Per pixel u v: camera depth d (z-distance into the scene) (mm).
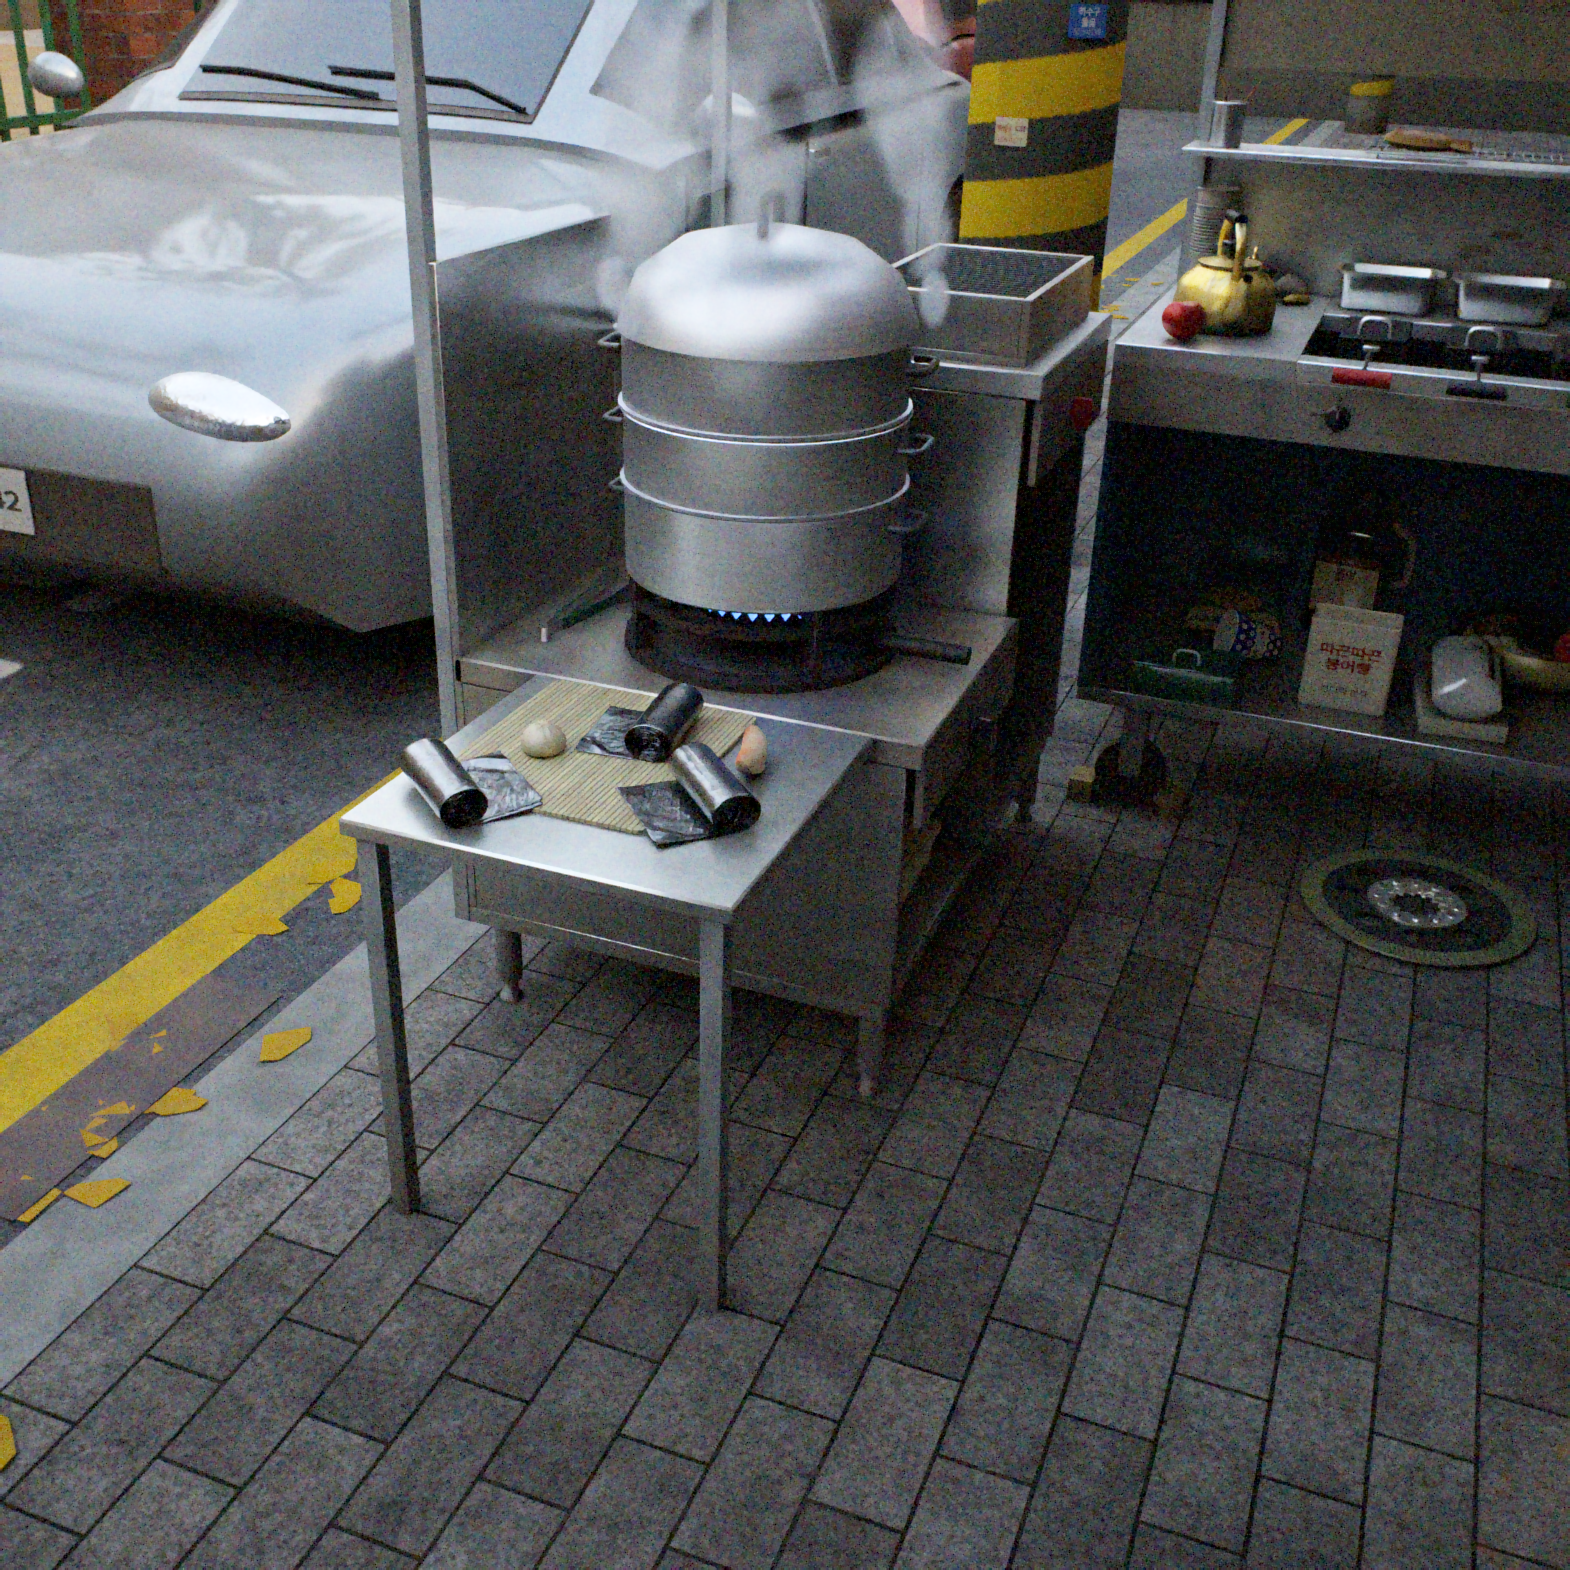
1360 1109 2158
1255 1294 1855
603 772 1804
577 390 2245
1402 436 2437
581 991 2356
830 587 1975
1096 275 3766
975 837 2428
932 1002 2353
